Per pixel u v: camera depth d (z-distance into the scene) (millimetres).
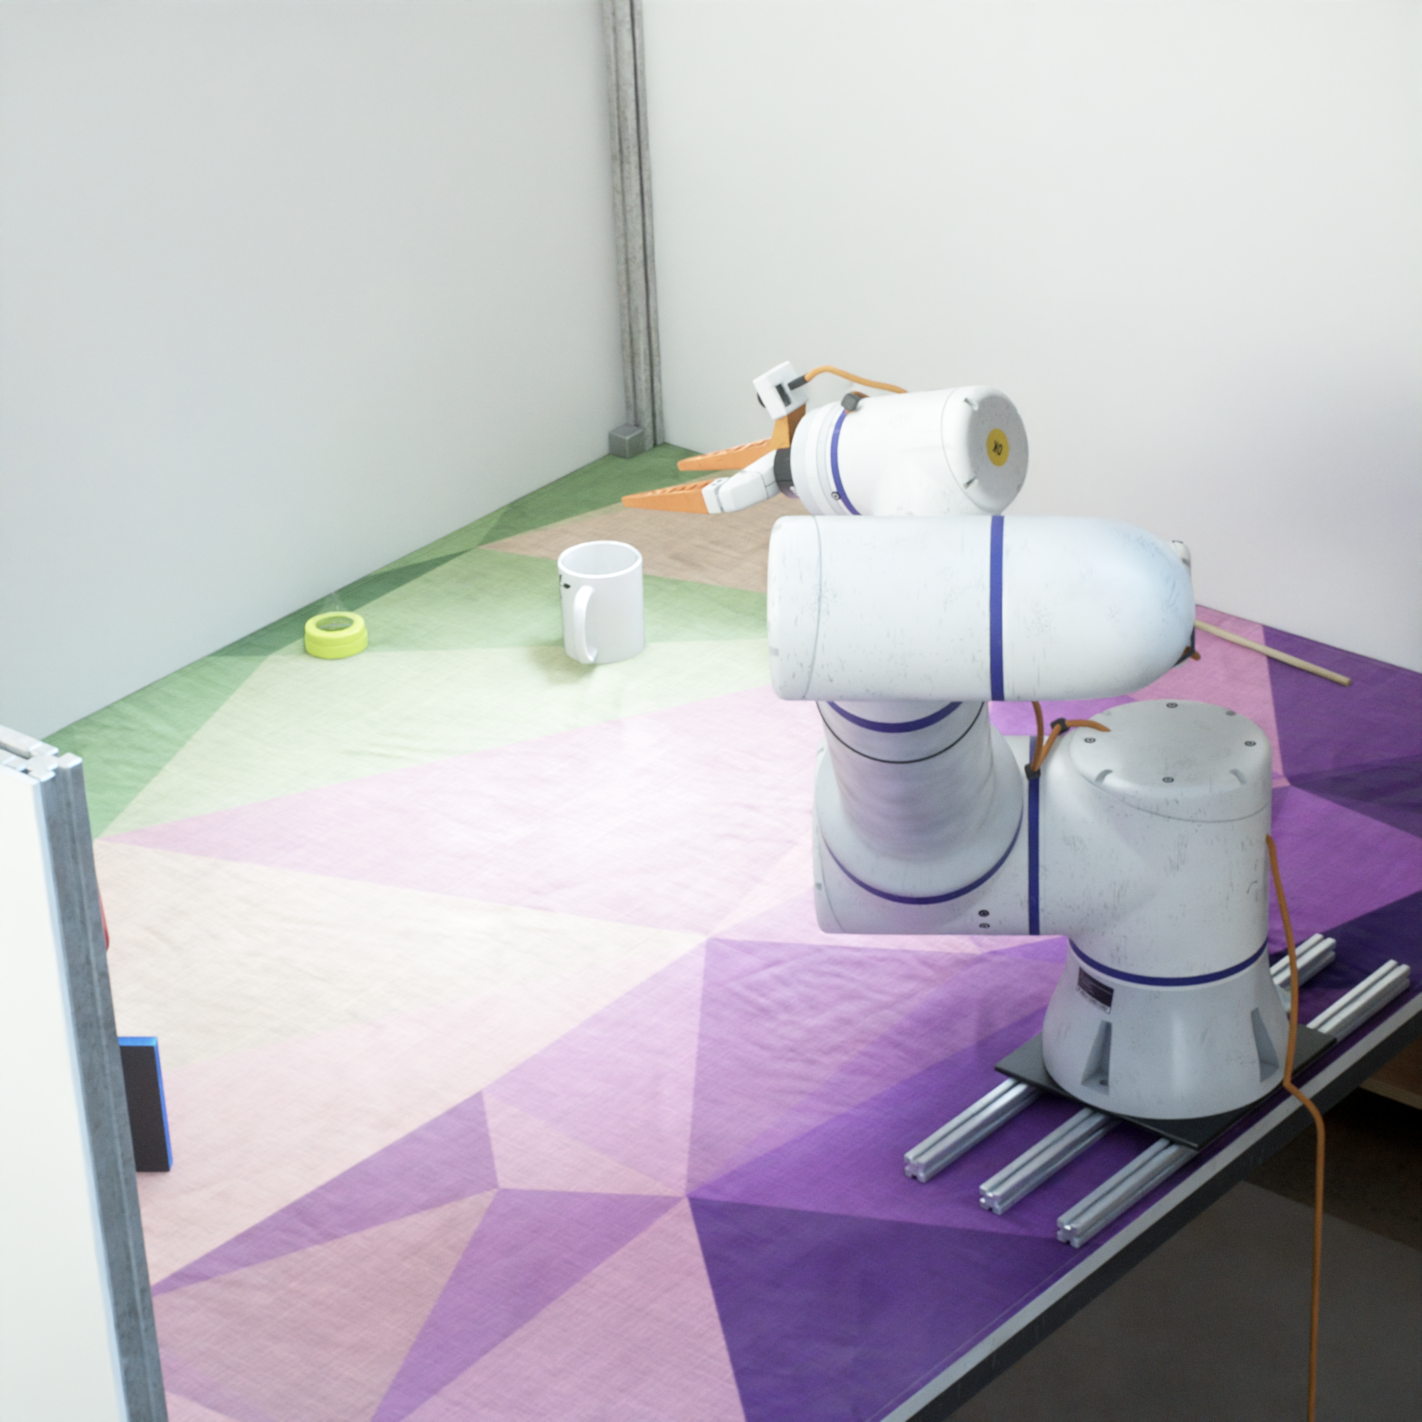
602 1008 3425
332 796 3778
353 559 4179
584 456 4421
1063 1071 3232
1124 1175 3137
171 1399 2964
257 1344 3021
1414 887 3548
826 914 3163
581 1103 3296
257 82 3886
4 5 3618
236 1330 3038
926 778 2814
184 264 3878
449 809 3747
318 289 4030
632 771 3798
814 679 2585
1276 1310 4102
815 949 3497
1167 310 3942
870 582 2562
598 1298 3056
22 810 2097
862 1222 3130
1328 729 3815
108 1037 2178
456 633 4073
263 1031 3415
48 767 2099
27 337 3749
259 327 3980
